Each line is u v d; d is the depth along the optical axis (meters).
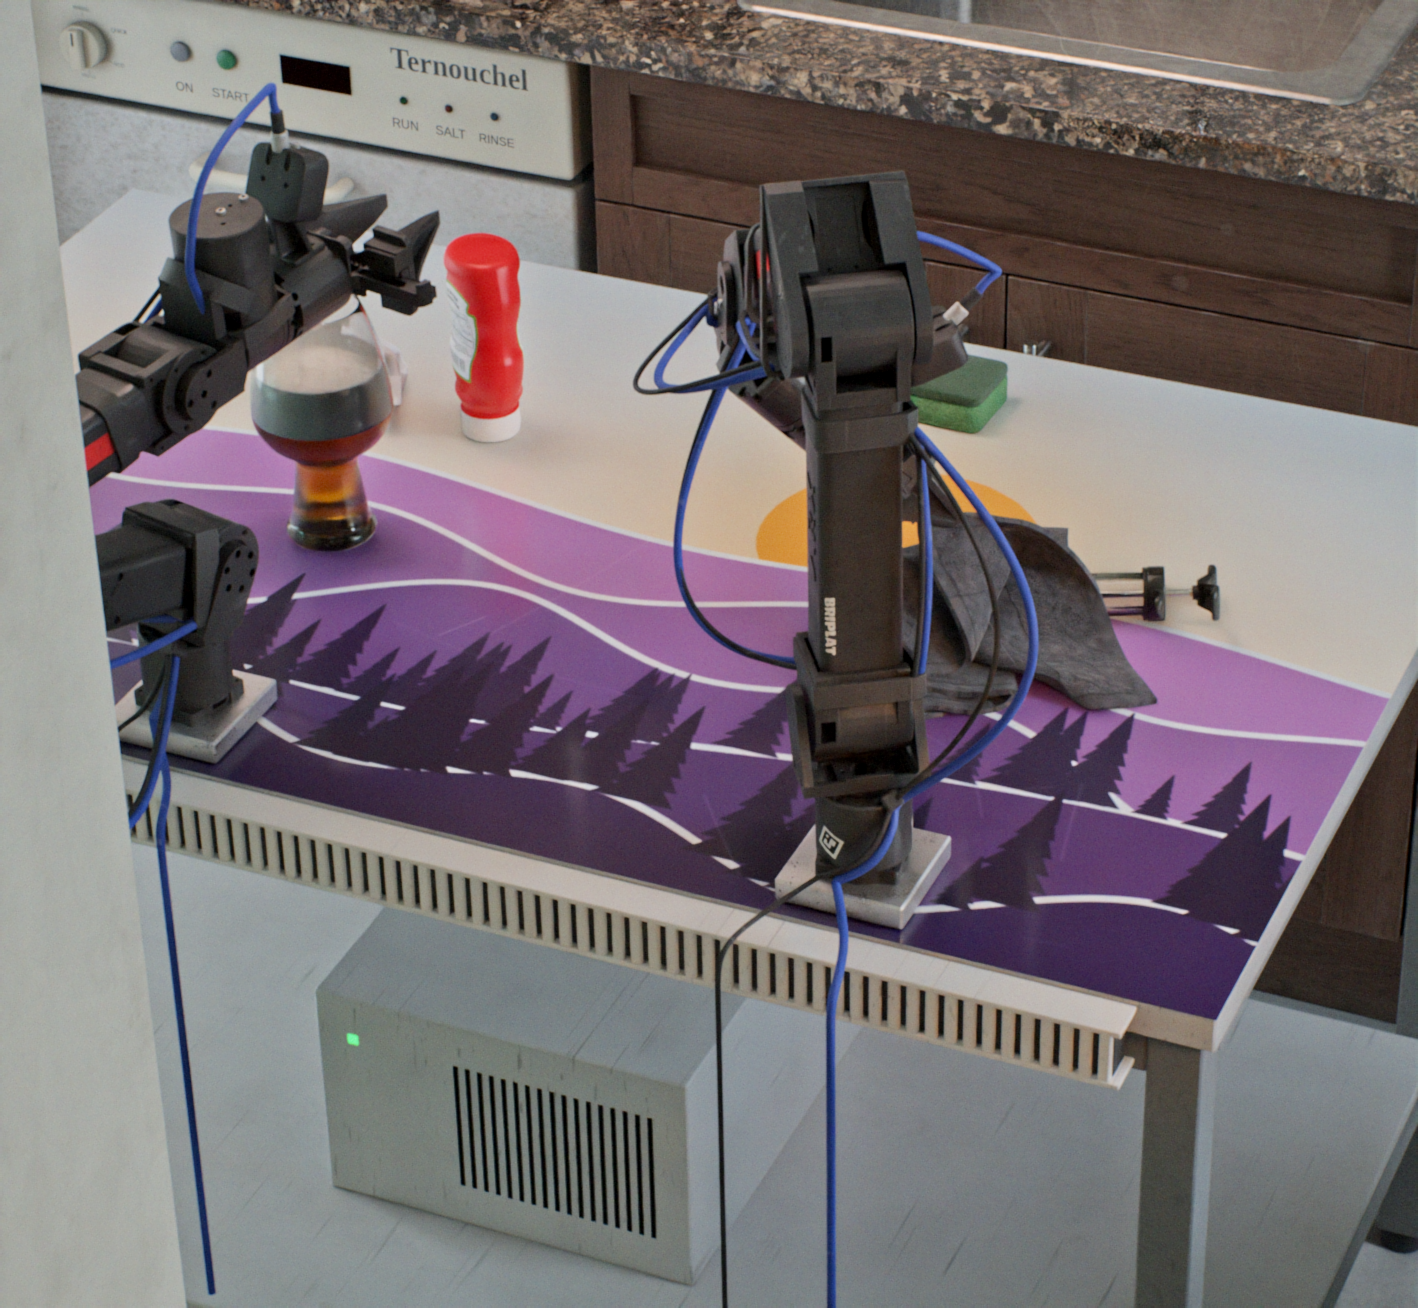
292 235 2.642
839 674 2.458
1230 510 2.929
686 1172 2.968
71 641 1.434
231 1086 3.243
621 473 2.992
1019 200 3.287
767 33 3.310
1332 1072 3.229
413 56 3.458
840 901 2.490
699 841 2.592
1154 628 2.796
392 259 2.650
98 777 1.473
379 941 3.079
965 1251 3.056
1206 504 2.937
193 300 2.576
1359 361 3.222
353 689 2.751
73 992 1.490
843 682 2.460
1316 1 3.577
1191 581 2.847
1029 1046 2.455
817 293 2.341
